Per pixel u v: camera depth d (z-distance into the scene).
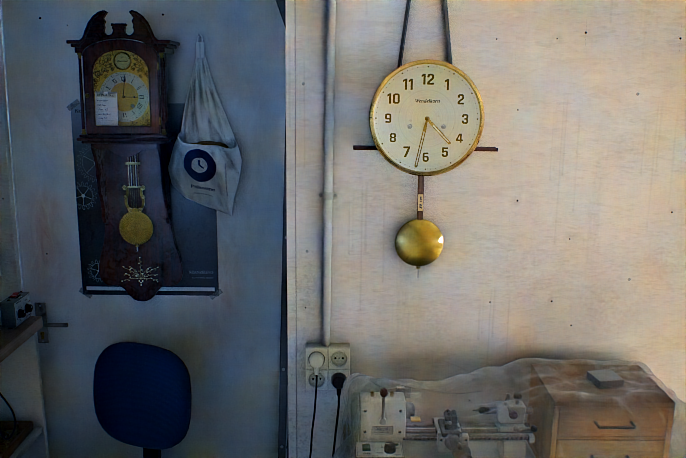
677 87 1.687
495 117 1.700
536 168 1.726
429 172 1.625
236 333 2.692
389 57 1.669
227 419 2.765
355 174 1.726
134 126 2.379
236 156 2.480
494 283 1.785
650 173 1.730
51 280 2.645
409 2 1.636
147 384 2.417
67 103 2.511
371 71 1.676
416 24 1.654
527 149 1.716
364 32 1.657
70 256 2.627
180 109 2.518
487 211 1.747
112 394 2.472
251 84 2.502
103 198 2.521
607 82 1.684
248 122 2.530
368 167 1.723
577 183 1.734
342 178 1.728
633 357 1.829
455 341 1.816
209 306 2.670
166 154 2.505
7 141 2.537
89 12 2.447
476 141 1.610
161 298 2.662
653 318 1.807
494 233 1.758
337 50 1.665
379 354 1.822
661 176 1.731
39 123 2.525
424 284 1.784
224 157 2.475
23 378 2.438
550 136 1.710
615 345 1.822
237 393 2.743
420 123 1.606
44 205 2.586
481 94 1.688
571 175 1.730
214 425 2.770
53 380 2.728
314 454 1.879
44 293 2.655
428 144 1.616
